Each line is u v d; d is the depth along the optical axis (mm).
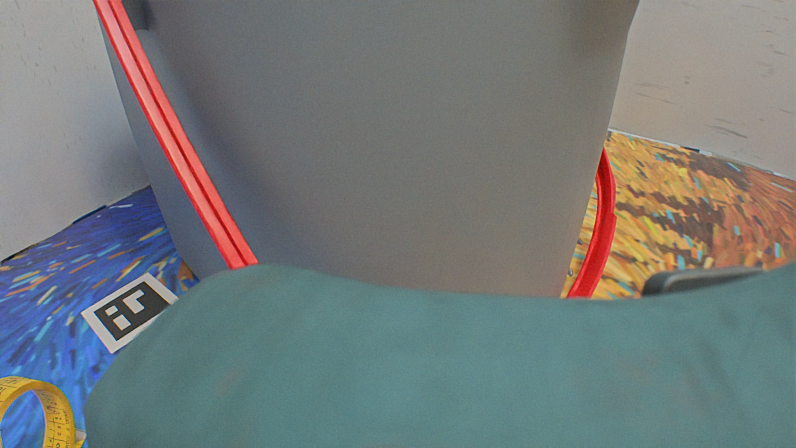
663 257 347
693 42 485
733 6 437
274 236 196
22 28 331
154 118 159
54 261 368
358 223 180
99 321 300
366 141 159
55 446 199
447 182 171
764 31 428
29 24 335
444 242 188
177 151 163
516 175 179
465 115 156
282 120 159
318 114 154
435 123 156
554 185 195
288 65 146
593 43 161
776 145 475
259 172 177
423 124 156
